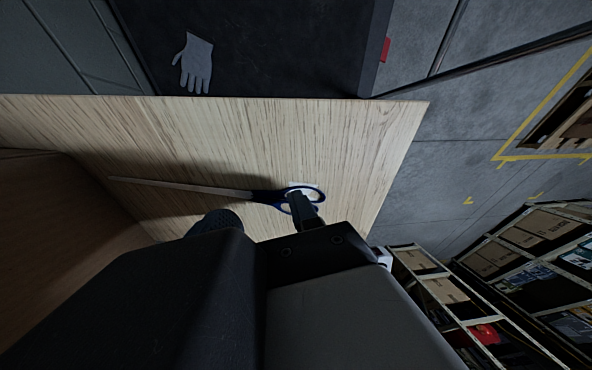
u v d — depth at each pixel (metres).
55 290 0.089
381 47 0.558
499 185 1.445
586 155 1.324
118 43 0.479
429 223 1.735
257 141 0.106
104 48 0.437
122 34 0.494
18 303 0.076
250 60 0.535
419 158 1.121
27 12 0.304
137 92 0.527
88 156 0.099
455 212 1.653
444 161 1.169
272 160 0.117
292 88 0.603
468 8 0.643
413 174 1.216
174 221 0.145
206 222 0.087
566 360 2.620
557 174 1.446
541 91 0.911
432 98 0.860
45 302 0.085
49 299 0.086
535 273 1.694
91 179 0.107
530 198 1.658
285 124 0.101
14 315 0.075
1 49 0.270
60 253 0.091
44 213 0.086
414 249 1.929
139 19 0.448
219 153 0.108
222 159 0.111
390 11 0.502
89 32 0.405
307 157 0.119
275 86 0.592
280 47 0.523
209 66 0.523
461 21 0.667
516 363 2.827
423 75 0.781
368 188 0.149
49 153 0.090
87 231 0.104
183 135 0.098
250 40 0.503
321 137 0.110
